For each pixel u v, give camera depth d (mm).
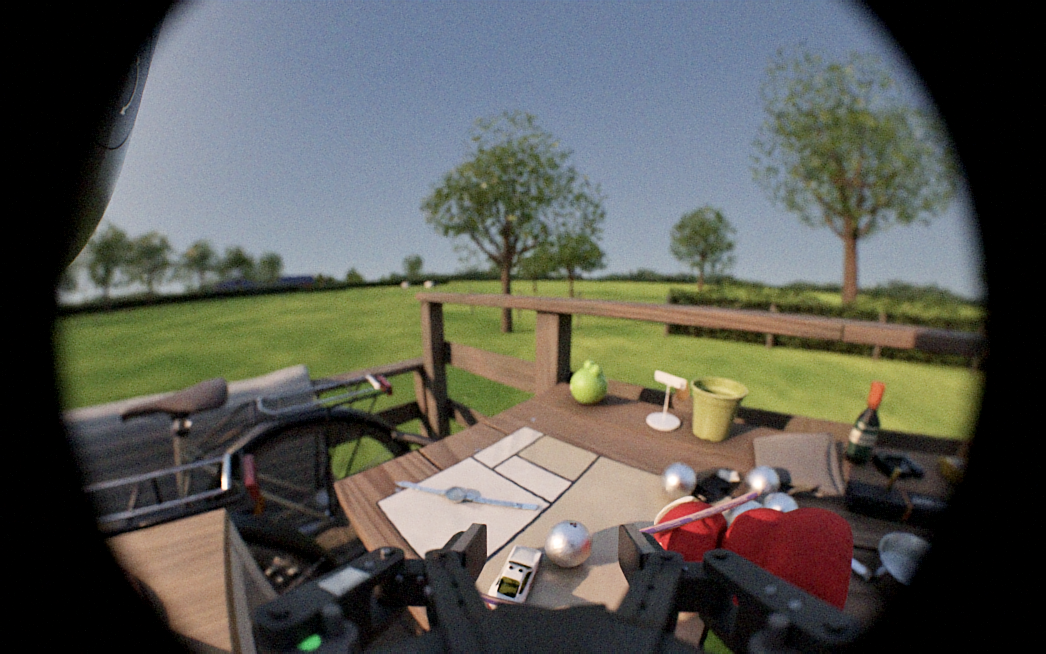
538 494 300
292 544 376
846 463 244
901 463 182
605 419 485
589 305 603
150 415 325
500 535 238
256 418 645
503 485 317
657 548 89
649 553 81
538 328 729
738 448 347
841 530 85
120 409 356
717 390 422
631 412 505
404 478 319
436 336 1117
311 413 639
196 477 490
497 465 358
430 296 1024
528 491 306
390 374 1055
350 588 53
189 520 161
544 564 203
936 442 198
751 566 55
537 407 542
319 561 419
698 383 431
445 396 1174
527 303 718
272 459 680
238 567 163
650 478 313
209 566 127
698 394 387
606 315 580
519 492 304
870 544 123
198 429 508
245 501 588
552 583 183
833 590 64
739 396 344
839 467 242
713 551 70
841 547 77
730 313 419
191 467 281
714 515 163
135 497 181
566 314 713
